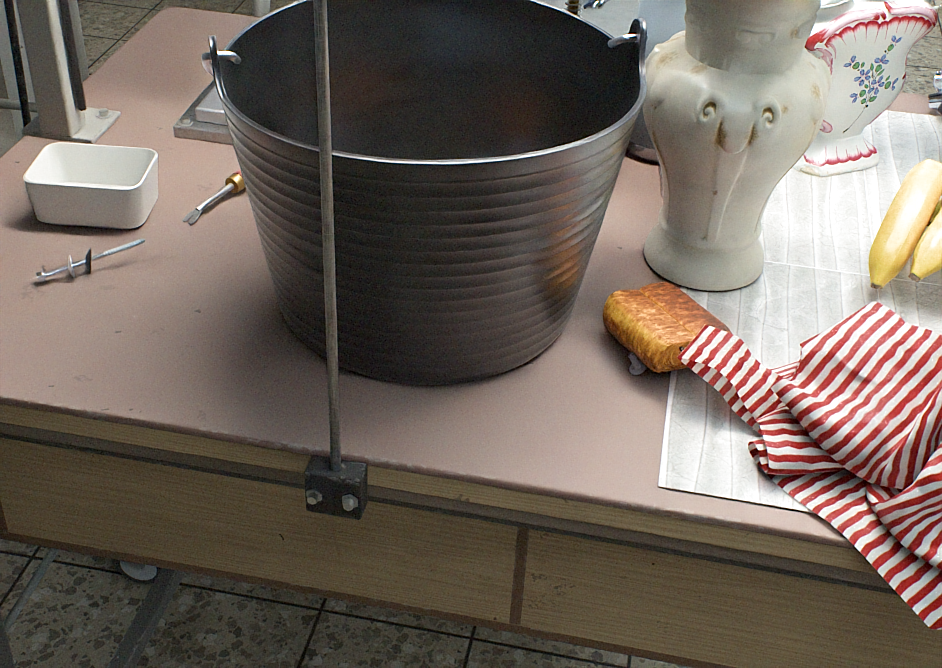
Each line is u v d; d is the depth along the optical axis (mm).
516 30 1089
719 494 903
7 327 1037
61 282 1093
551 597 1088
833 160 1297
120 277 1103
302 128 1086
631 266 1150
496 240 887
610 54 1024
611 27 1684
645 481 914
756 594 1034
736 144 996
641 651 1104
